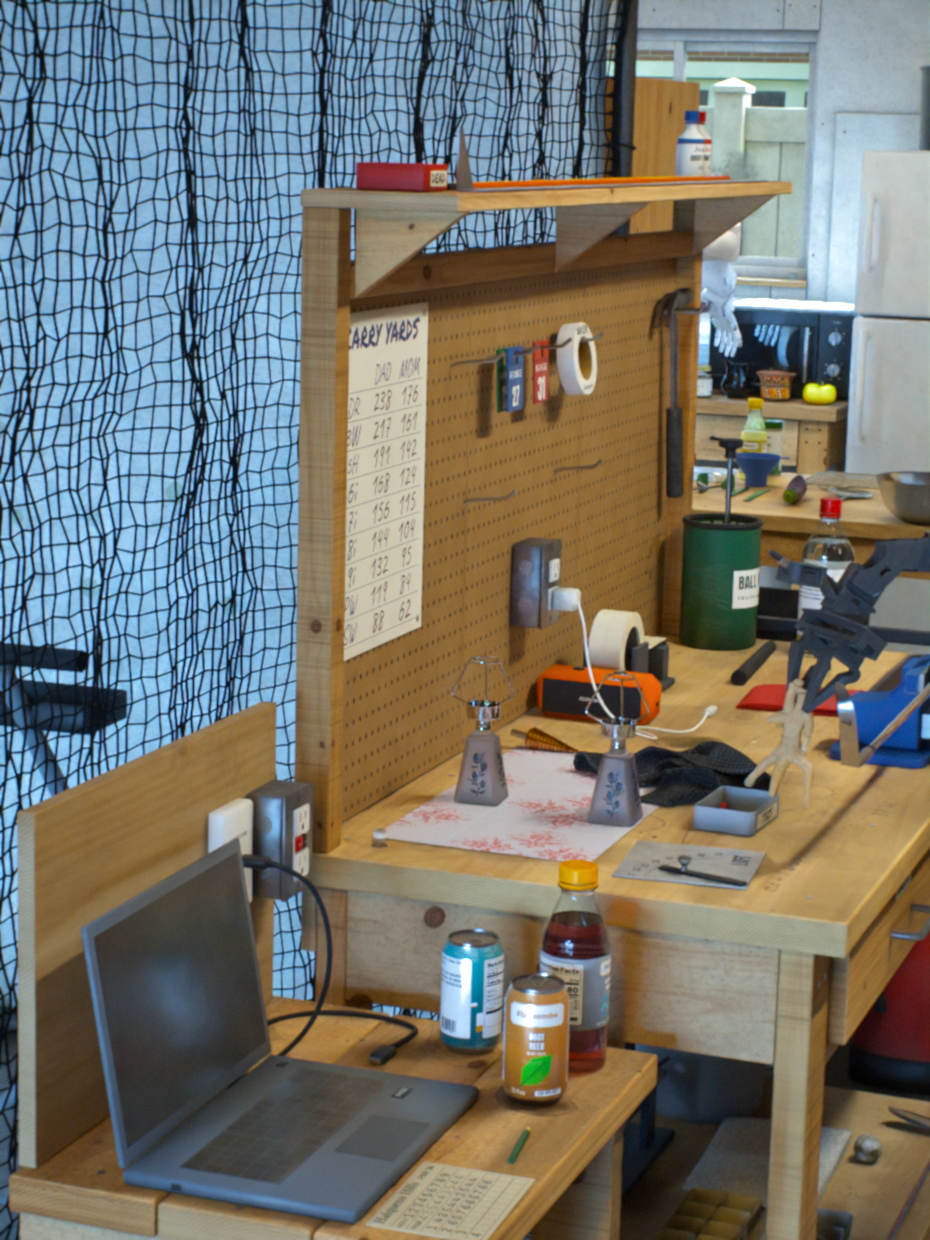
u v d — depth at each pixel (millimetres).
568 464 3704
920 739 3429
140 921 2420
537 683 3623
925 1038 4487
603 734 3049
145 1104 2399
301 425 2836
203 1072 2512
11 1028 4852
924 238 7458
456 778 3266
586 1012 2651
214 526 4541
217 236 4441
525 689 3613
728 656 4079
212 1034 2537
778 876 2871
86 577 4647
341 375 2826
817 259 8370
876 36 8188
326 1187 2327
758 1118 3989
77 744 4715
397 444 3077
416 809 3104
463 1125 2525
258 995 2639
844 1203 3724
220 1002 2559
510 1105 2579
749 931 2742
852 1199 3739
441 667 3293
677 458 4106
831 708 3675
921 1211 3704
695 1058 3985
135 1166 2362
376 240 2819
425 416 3154
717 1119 4011
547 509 3633
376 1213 2312
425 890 2870
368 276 2829
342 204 2771
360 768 3067
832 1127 4009
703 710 3691
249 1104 2519
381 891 2889
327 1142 2430
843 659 3003
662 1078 3969
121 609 4632
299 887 2787
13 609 2497
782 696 3748
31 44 4516
